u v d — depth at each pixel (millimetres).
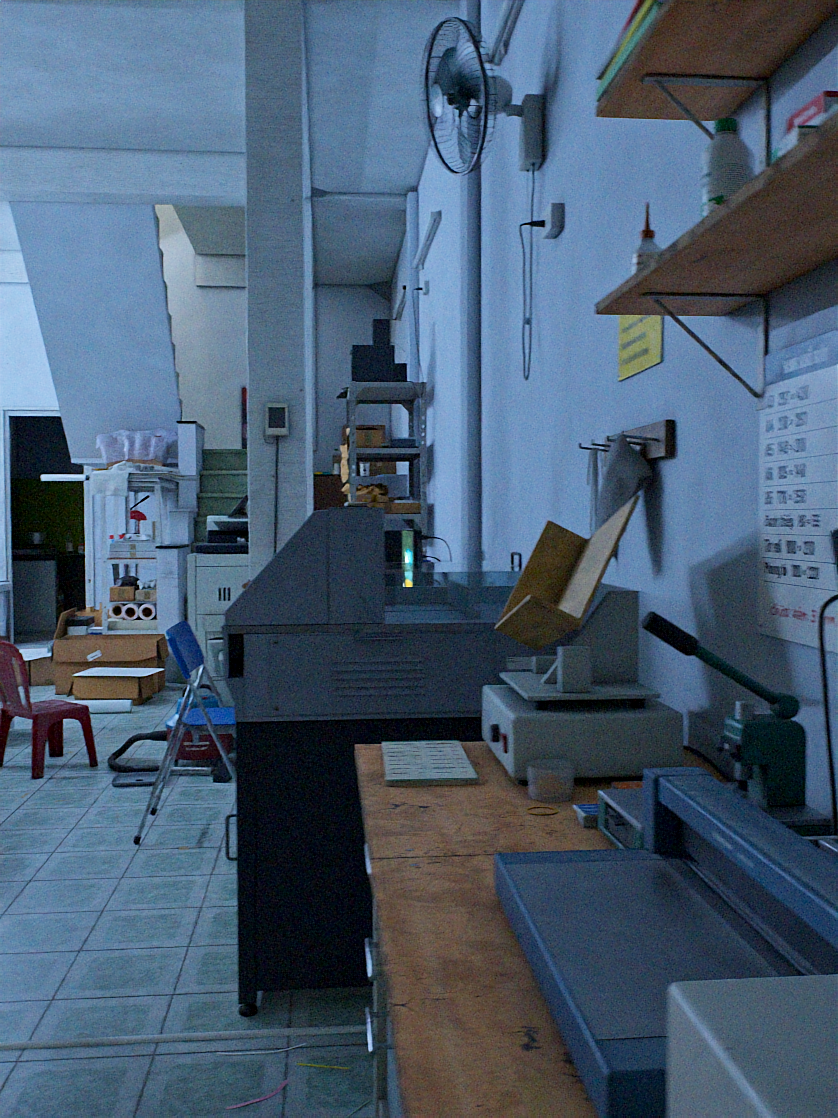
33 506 12421
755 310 1612
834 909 760
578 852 1166
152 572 10232
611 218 2413
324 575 2484
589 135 2606
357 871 2544
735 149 1336
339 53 5190
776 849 897
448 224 5549
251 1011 2531
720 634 1765
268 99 4486
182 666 3845
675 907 998
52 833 4019
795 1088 503
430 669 2515
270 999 2621
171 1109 2133
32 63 5883
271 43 4478
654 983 835
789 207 1128
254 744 2509
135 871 3580
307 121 5974
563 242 2897
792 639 1481
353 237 8572
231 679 2474
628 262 2281
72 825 4124
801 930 855
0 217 8864
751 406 1630
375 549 2493
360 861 2544
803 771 1315
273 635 2479
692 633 1899
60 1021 2509
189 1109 2132
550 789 1575
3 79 6094
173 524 8289
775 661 1549
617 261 2366
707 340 1815
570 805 1547
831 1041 548
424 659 2510
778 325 1531
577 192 2733
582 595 1715
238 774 2504
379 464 7993
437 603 3107
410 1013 897
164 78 6089
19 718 6363
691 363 1894
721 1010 583
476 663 2525
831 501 1364
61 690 7214
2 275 9944
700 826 1025
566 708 1707
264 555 4560
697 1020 575
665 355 2038
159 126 6830
